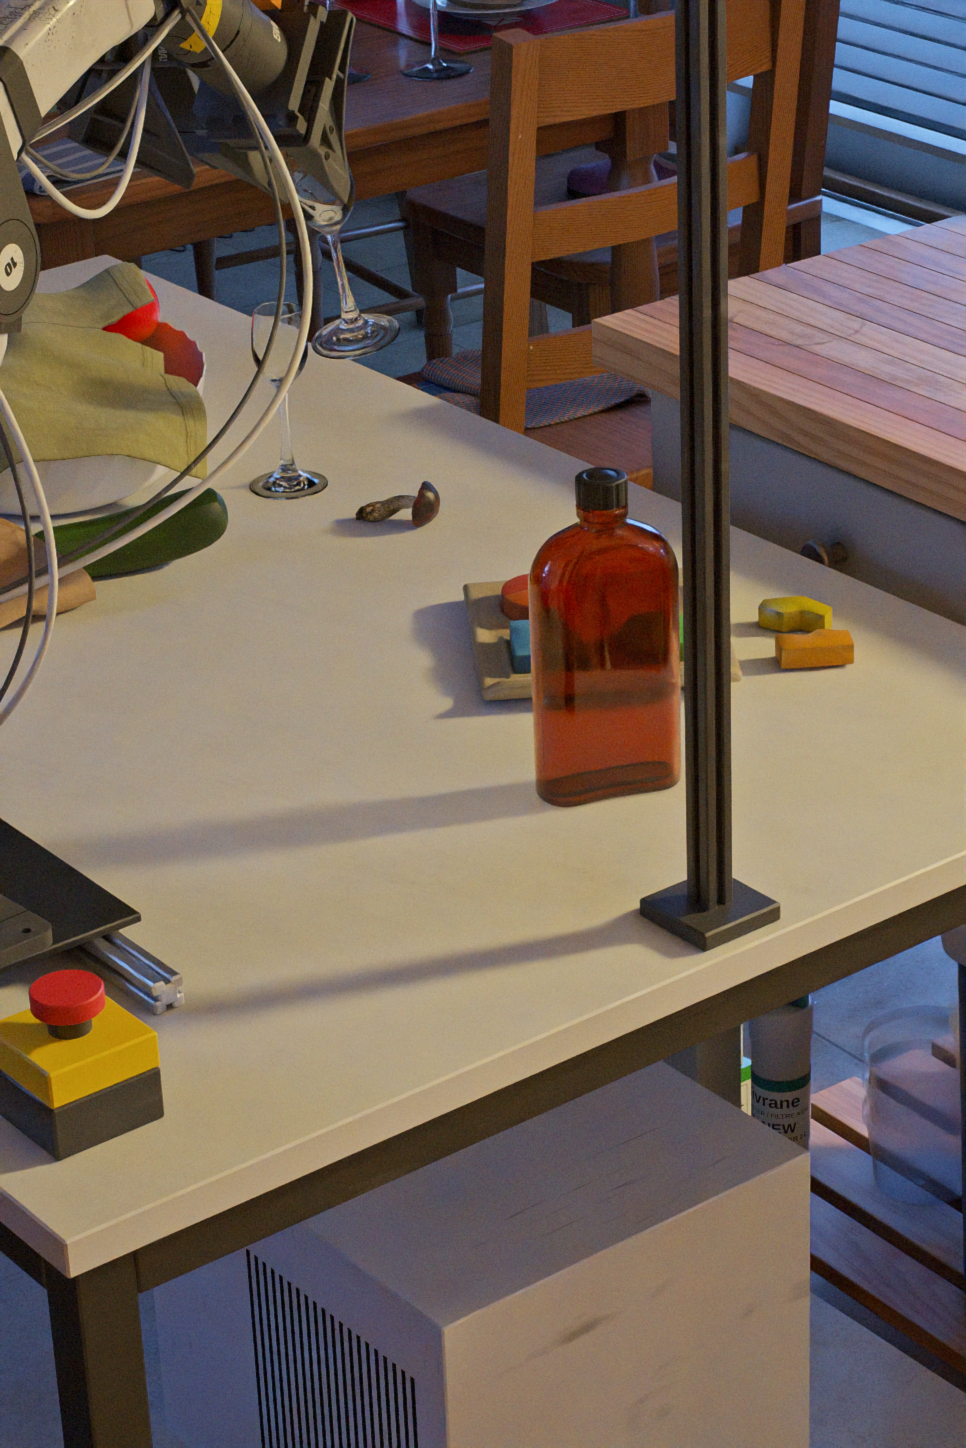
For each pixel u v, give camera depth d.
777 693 2.337
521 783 2.232
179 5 2.088
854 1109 3.168
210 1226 1.860
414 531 2.611
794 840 2.149
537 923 2.068
